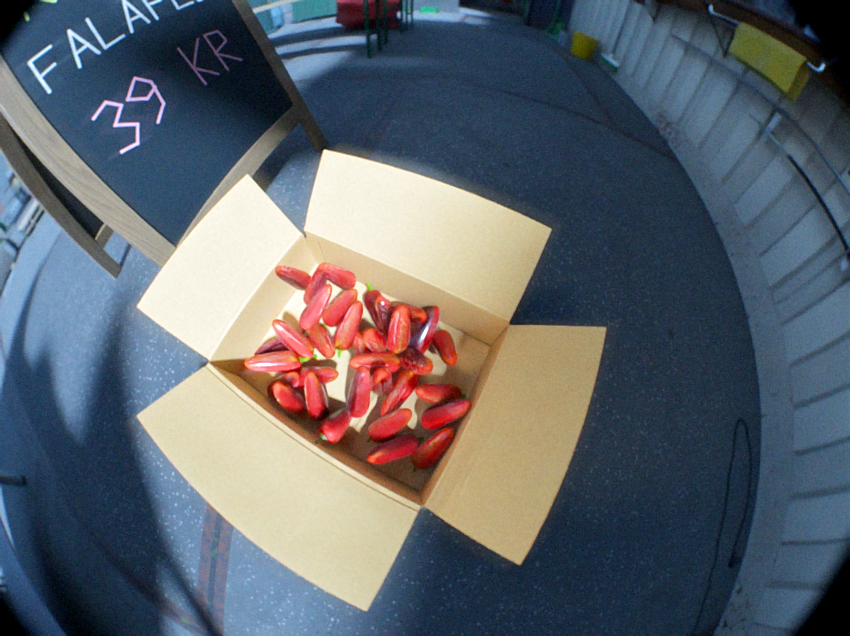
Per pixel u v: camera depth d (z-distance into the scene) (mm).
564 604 298
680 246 627
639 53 956
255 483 262
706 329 514
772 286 411
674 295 553
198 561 317
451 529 378
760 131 313
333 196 422
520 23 2333
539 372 316
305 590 322
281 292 493
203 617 255
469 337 499
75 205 323
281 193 664
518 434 286
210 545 337
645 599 264
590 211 651
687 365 476
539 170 710
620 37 1119
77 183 178
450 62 1124
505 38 1596
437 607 316
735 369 463
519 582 330
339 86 967
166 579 278
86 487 322
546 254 585
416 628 296
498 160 719
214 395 330
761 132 311
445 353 417
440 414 388
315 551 223
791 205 274
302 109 613
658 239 629
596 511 373
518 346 363
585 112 948
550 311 529
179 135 334
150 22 147
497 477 269
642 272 576
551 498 217
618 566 317
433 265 407
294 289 529
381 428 392
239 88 417
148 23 145
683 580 258
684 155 837
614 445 421
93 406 417
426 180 365
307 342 447
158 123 283
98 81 133
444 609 314
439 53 1209
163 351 488
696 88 593
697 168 761
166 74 249
